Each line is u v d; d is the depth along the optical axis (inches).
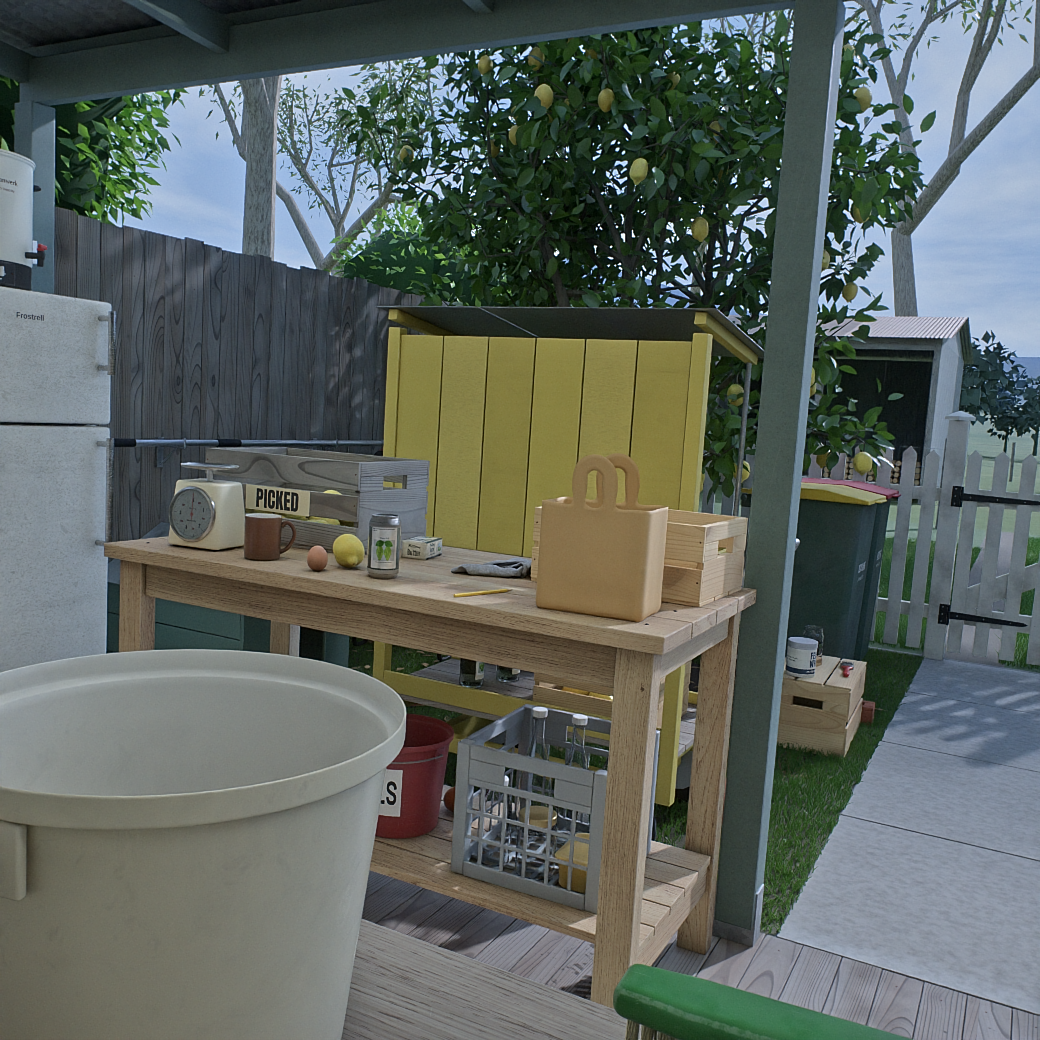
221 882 15.31
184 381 157.92
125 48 118.70
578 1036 20.11
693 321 100.41
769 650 86.58
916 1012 81.32
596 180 169.44
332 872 16.92
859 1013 80.65
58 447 111.48
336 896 17.22
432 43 99.01
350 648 188.48
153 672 22.33
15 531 107.85
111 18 118.00
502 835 78.37
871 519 184.86
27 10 117.94
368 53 102.63
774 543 85.72
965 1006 82.89
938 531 208.68
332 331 189.29
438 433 111.39
